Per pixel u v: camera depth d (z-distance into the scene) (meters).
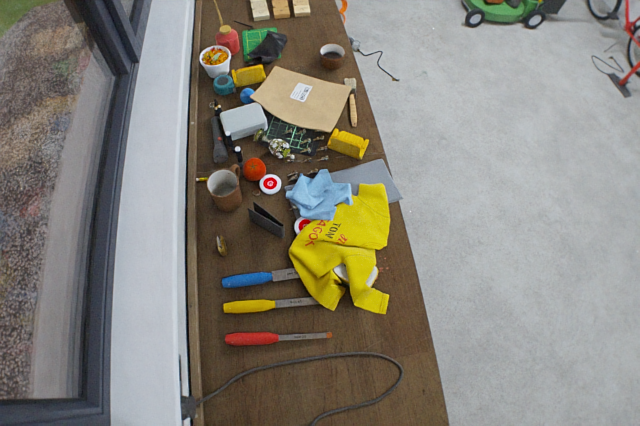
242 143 1.088
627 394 1.425
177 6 1.110
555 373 1.517
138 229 0.753
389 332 0.831
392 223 0.957
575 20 2.778
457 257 1.822
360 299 0.852
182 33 1.041
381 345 0.818
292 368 0.802
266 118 1.129
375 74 2.423
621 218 1.876
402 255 0.916
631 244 1.795
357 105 1.144
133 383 0.612
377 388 0.773
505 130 2.190
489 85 2.373
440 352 1.611
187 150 1.088
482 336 1.631
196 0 1.471
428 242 1.867
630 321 1.593
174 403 0.597
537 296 1.701
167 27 1.059
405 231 0.946
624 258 1.759
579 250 1.801
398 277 0.891
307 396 0.772
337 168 1.039
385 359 0.802
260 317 0.858
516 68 2.457
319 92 1.163
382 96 2.330
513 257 1.806
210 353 0.821
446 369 1.573
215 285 0.896
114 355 0.635
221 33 1.199
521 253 1.813
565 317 1.639
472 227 1.895
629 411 1.385
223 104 1.161
